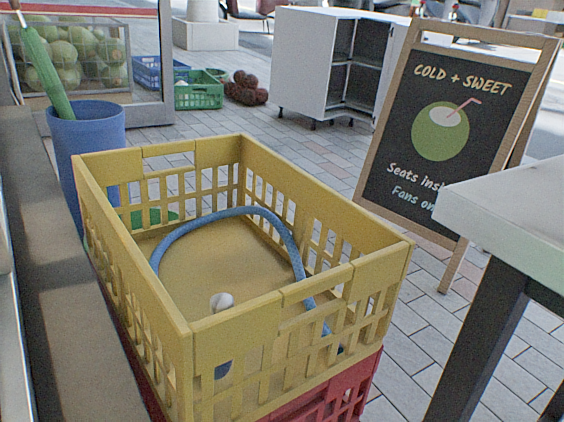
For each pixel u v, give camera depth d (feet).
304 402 2.423
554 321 4.244
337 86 10.702
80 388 1.428
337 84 10.677
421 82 4.433
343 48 10.250
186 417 1.385
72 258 2.033
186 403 1.351
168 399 1.563
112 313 2.165
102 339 1.620
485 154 4.071
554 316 4.313
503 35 3.863
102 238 2.028
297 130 8.769
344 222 2.042
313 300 2.196
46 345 1.571
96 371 1.492
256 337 1.397
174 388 1.441
